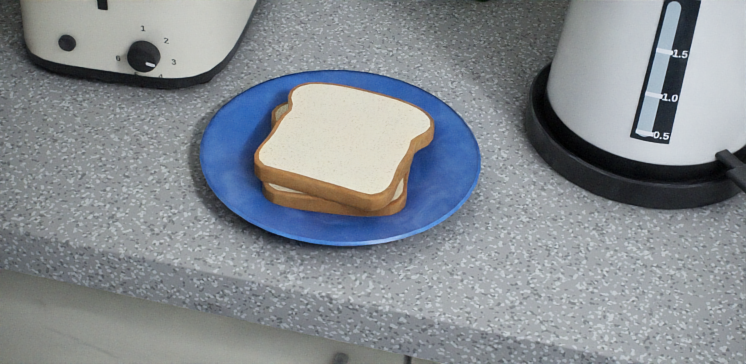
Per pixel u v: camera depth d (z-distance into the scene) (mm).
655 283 841
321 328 833
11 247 854
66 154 908
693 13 821
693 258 862
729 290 840
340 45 1036
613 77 866
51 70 974
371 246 852
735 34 835
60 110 947
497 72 1020
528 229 875
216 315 910
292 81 965
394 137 892
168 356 951
